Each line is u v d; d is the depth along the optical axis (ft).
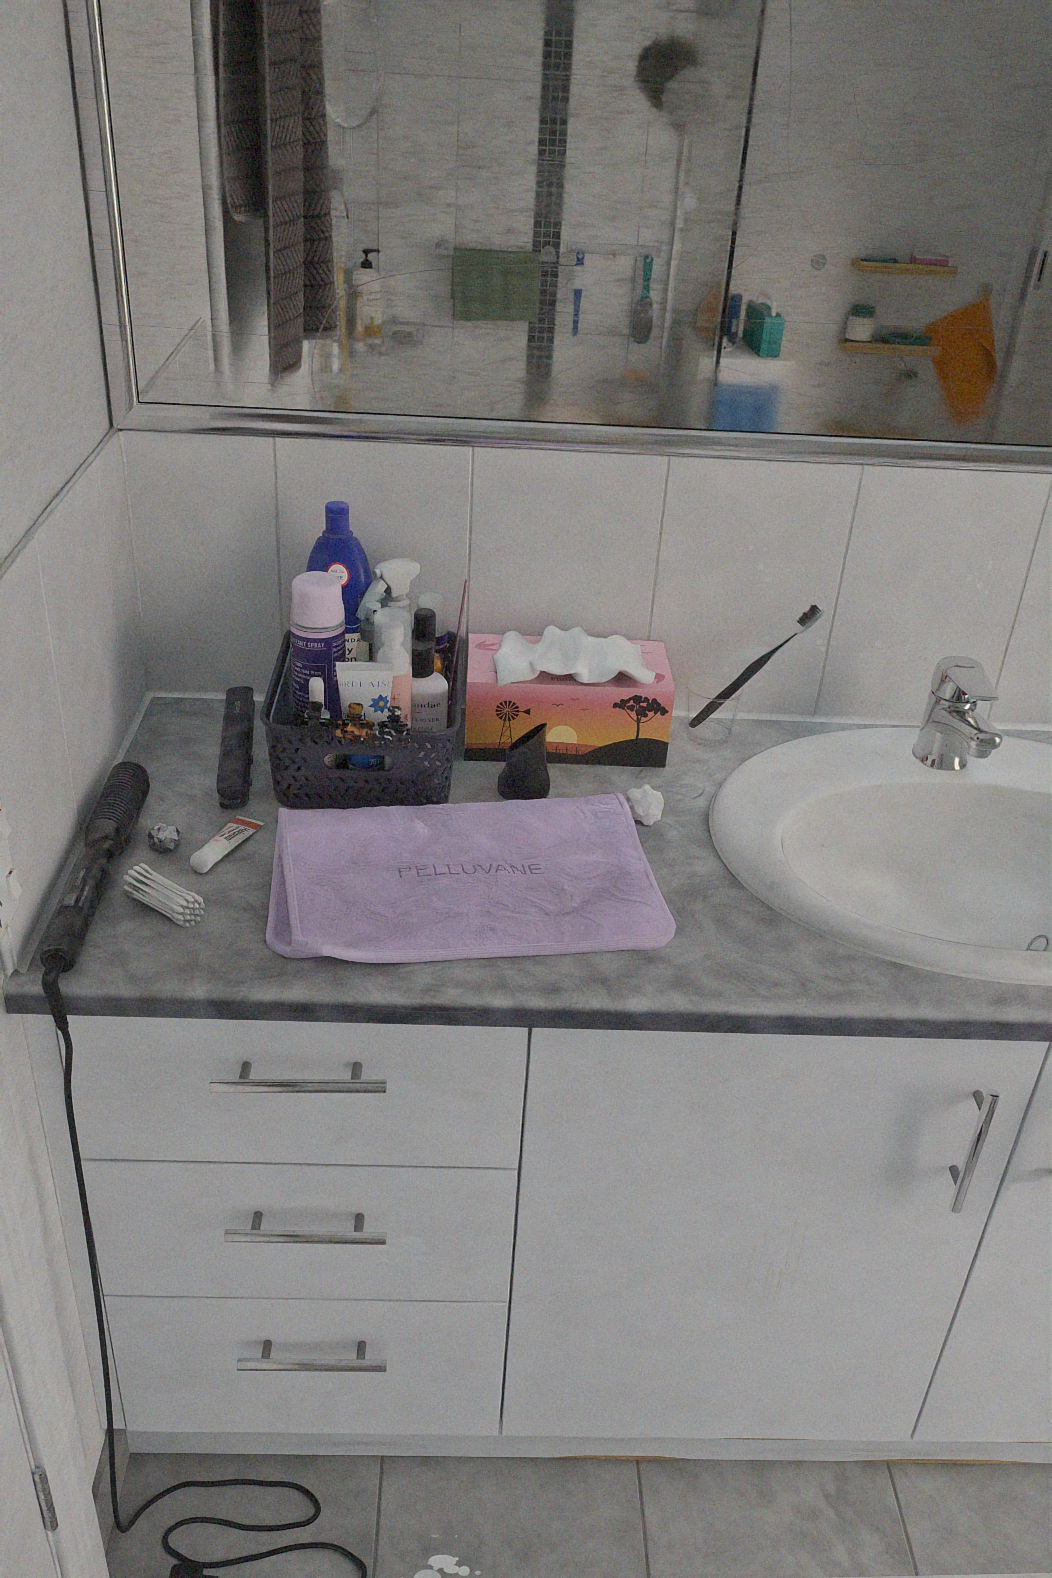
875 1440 5.132
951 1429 4.824
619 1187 4.109
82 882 3.768
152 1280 4.295
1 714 3.375
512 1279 4.367
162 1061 3.792
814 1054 3.831
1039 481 4.557
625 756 4.641
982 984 3.752
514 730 4.576
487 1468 5.099
